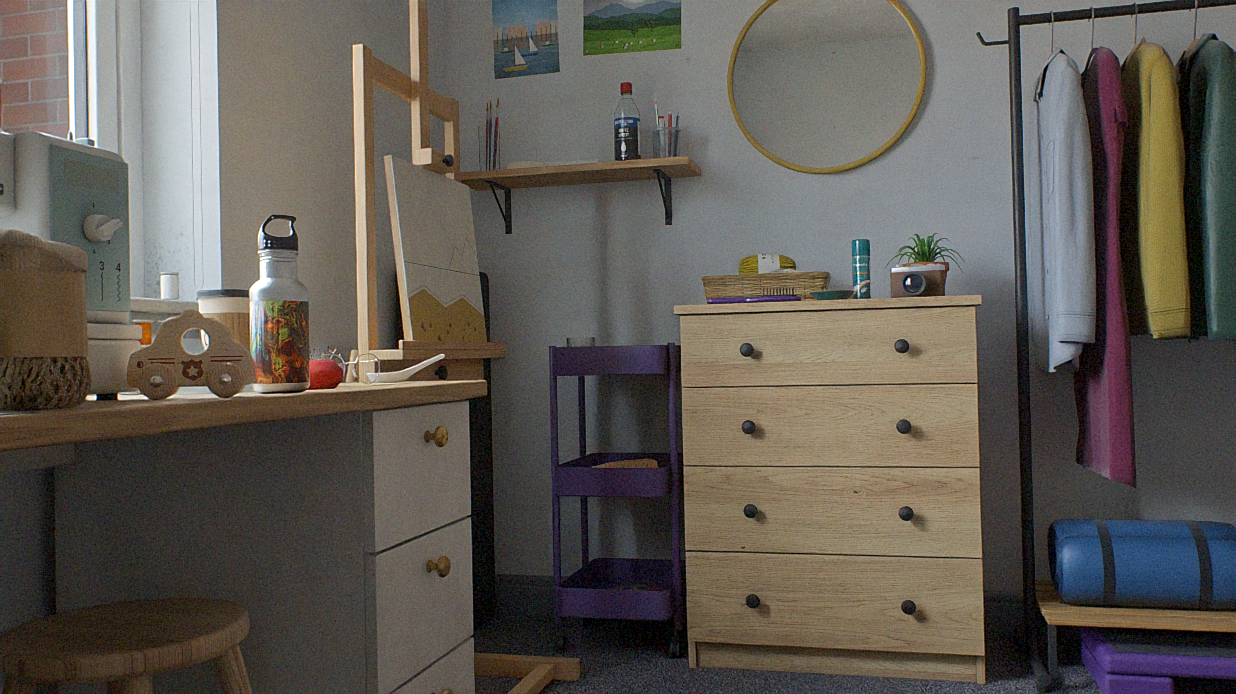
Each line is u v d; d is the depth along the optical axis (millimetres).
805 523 2401
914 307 2362
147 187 2075
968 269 2736
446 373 2237
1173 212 2145
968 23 2741
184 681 1499
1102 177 2273
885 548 2355
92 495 1543
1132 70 2305
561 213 3027
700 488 2464
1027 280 2699
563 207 3025
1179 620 2217
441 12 3109
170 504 1508
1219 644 2244
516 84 3065
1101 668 2246
